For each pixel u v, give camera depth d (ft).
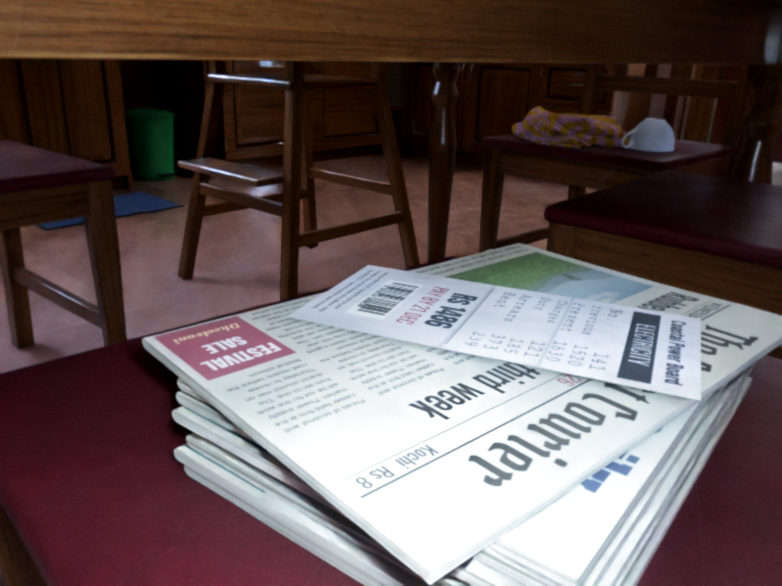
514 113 12.083
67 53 1.079
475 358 1.041
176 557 0.874
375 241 7.712
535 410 0.901
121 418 1.189
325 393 0.921
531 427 0.861
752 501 1.021
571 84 11.078
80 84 8.959
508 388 0.956
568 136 4.974
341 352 1.042
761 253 2.405
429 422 0.862
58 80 8.740
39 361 4.624
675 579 0.864
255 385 0.934
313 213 7.160
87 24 1.090
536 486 0.745
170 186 10.249
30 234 7.557
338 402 0.899
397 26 1.589
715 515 0.987
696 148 4.895
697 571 0.878
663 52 2.676
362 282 1.328
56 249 7.056
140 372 1.355
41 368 1.358
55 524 0.926
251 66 11.043
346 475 0.750
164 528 0.925
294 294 5.314
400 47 1.614
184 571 0.851
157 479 1.027
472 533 0.669
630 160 4.362
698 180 3.639
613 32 2.343
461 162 13.241
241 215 8.675
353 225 5.713
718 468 1.100
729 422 1.239
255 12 1.306
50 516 0.941
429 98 13.323
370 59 1.555
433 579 0.625
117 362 1.393
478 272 1.436
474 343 1.070
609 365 1.007
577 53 2.206
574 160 4.709
